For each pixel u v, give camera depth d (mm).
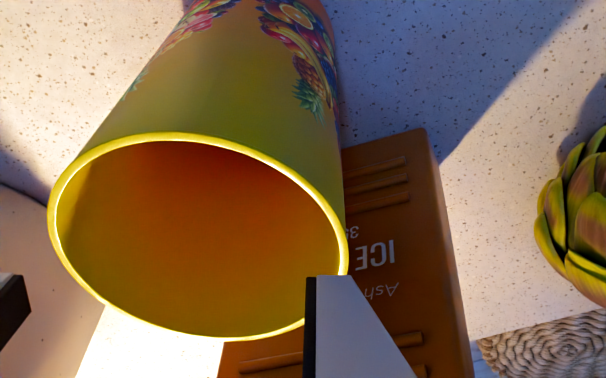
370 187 247
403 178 243
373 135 276
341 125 274
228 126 132
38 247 303
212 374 431
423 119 268
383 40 244
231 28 177
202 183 222
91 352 423
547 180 287
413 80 255
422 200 231
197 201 215
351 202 247
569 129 266
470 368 185
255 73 156
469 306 356
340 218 145
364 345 85
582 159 243
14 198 309
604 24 232
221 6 193
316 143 151
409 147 261
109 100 274
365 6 234
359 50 247
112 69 263
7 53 261
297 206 207
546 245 242
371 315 94
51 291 301
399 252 215
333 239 169
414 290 199
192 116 133
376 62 251
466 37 240
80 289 323
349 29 241
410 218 226
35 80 270
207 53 162
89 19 247
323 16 227
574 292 340
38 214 313
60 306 304
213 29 176
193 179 221
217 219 212
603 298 217
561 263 240
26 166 306
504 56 244
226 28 176
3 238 291
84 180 162
